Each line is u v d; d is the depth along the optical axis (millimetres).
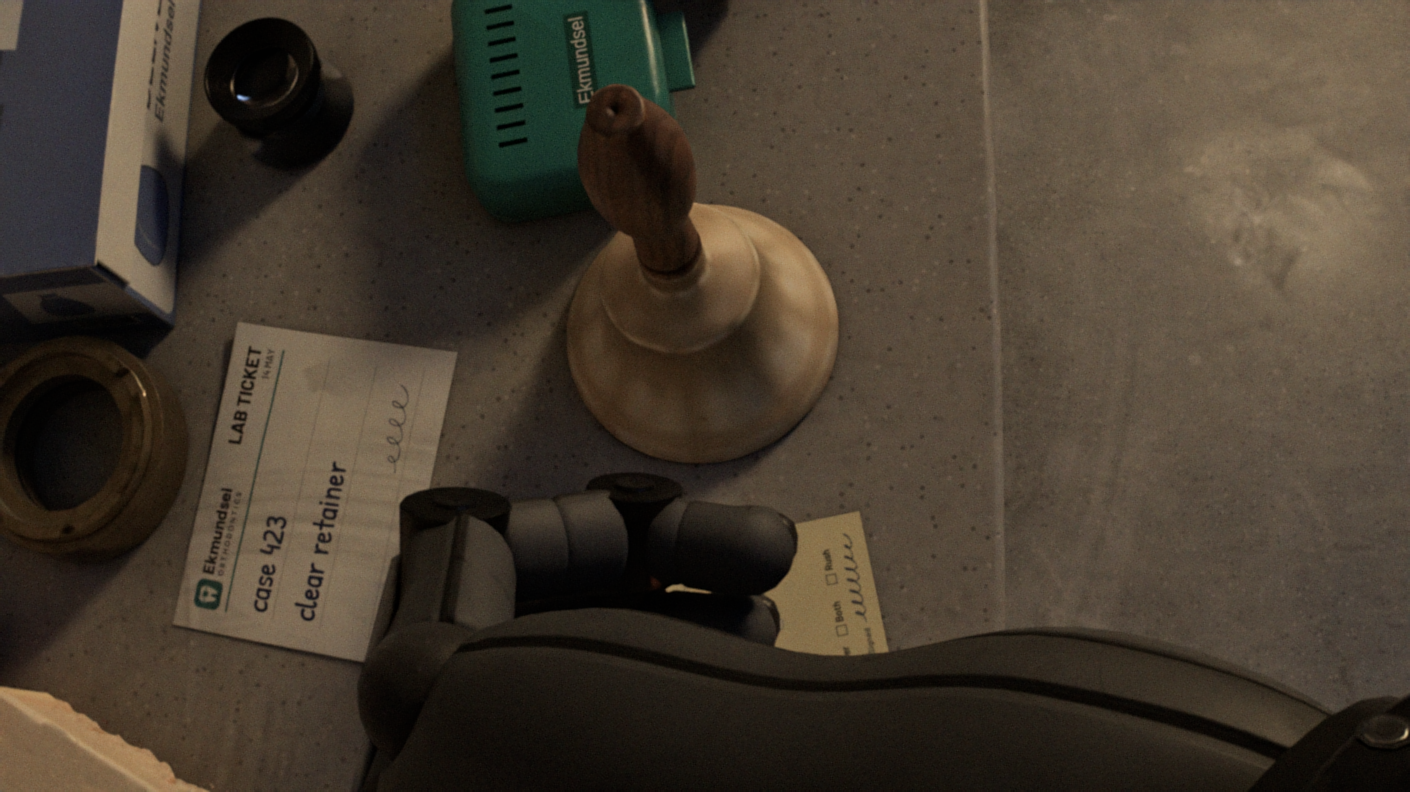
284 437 483
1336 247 1371
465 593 151
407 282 493
